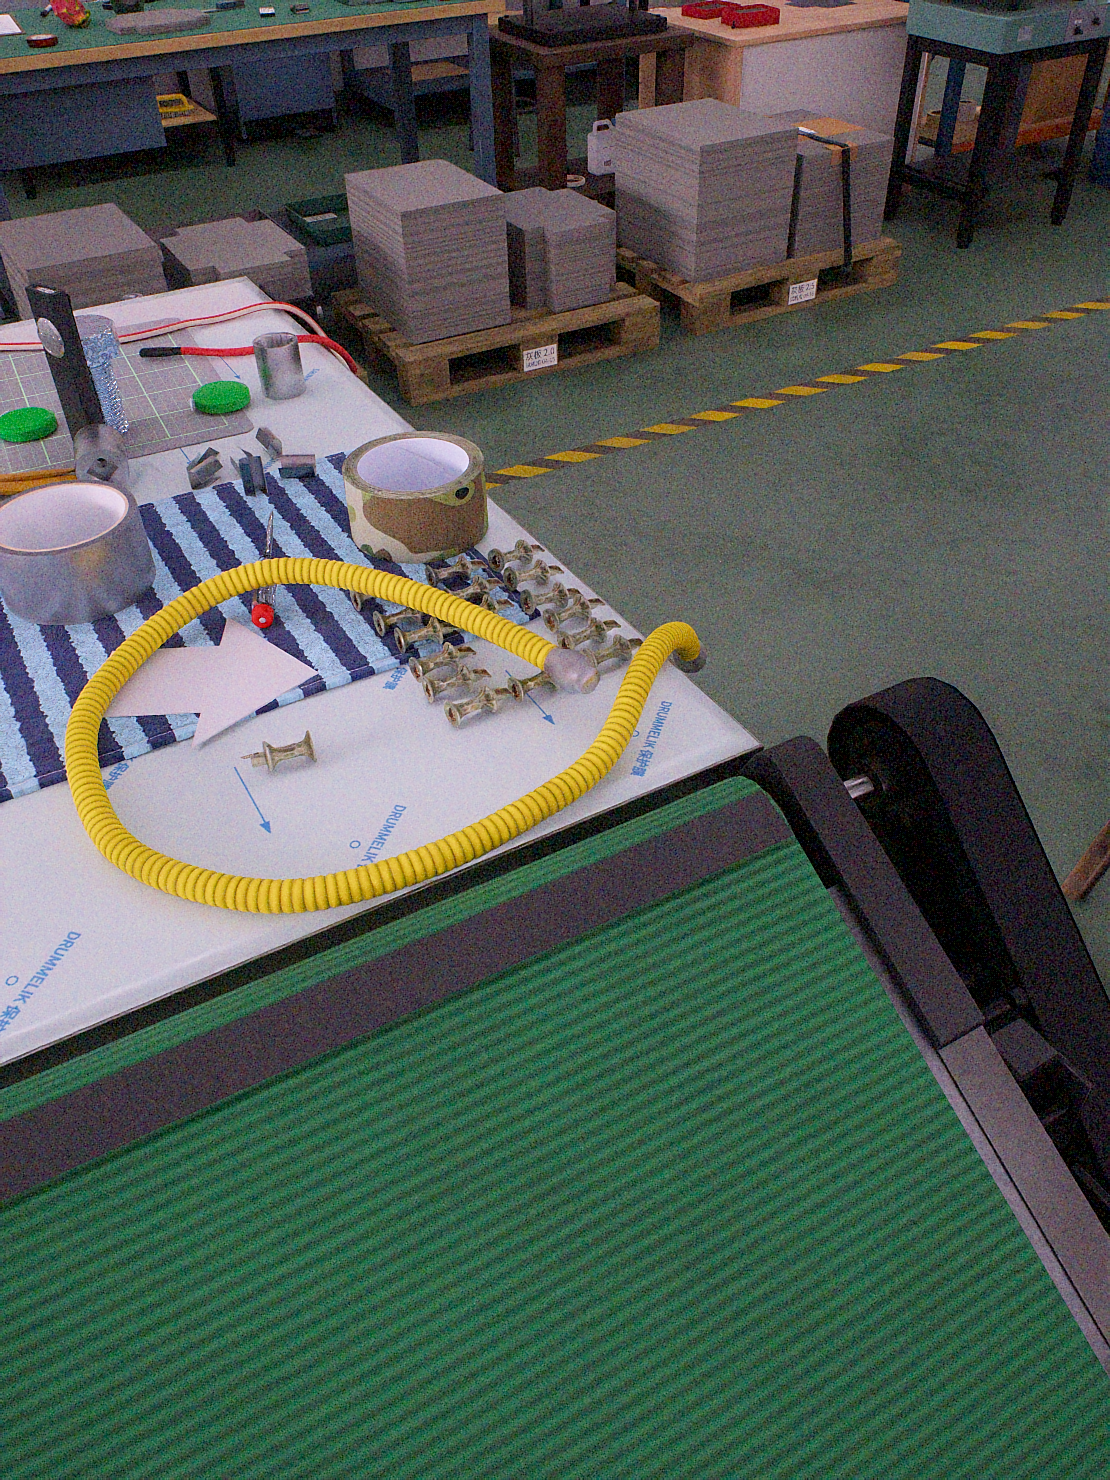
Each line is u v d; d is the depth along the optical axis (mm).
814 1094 562
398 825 649
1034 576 2551
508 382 3357
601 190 4007
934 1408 515
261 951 584
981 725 658
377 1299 486
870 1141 558
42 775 681
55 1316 459
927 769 654
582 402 3258
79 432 950
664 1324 506
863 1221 542
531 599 787
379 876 599
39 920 602
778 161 3479
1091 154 4987
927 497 2820
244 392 1056
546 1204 515
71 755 670
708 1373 502
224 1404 459
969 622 2426
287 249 3013
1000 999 623
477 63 3534
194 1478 448
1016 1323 538
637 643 755
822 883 609
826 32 4038
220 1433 455
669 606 2494
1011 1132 581
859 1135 558
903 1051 580
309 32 3243
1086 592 2500
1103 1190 594
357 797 667
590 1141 530
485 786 672
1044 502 2790
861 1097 566
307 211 3965
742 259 3611
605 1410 487
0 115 3063
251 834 646
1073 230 4257
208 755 698
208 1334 468
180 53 3139
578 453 3026
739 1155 542
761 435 3084
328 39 3299
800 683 2284
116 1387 454
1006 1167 573
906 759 666
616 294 3516
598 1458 480
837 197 3662
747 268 3639
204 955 582
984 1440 515
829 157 3566
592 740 700
